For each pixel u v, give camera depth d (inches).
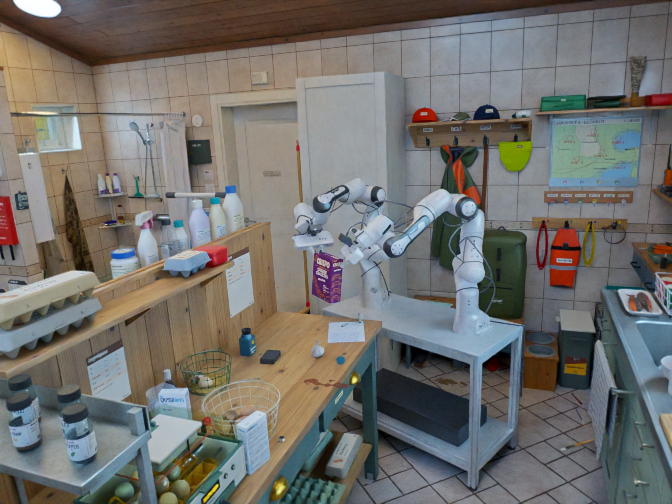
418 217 91.86
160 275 71.44
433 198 93.21
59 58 168.85
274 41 154.18
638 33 122.02
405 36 141.14
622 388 82.46
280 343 89.94
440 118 143.36
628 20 122.07
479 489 99.51
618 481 83.16
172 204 171.21
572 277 139.18
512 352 105.42
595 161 131.83
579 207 136.39
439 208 93.12
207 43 161.27
